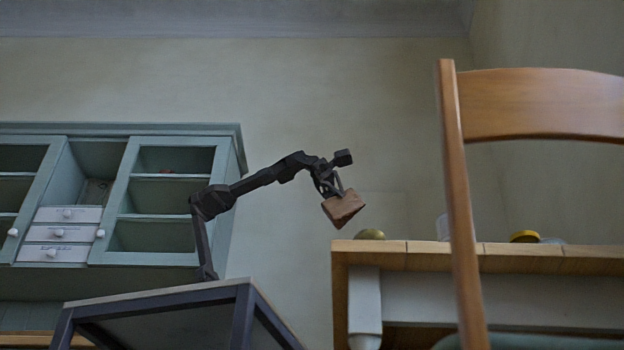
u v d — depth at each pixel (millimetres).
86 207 2427
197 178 2616
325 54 3483
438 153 2946
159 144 2615
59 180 2607
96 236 2306
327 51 3501
